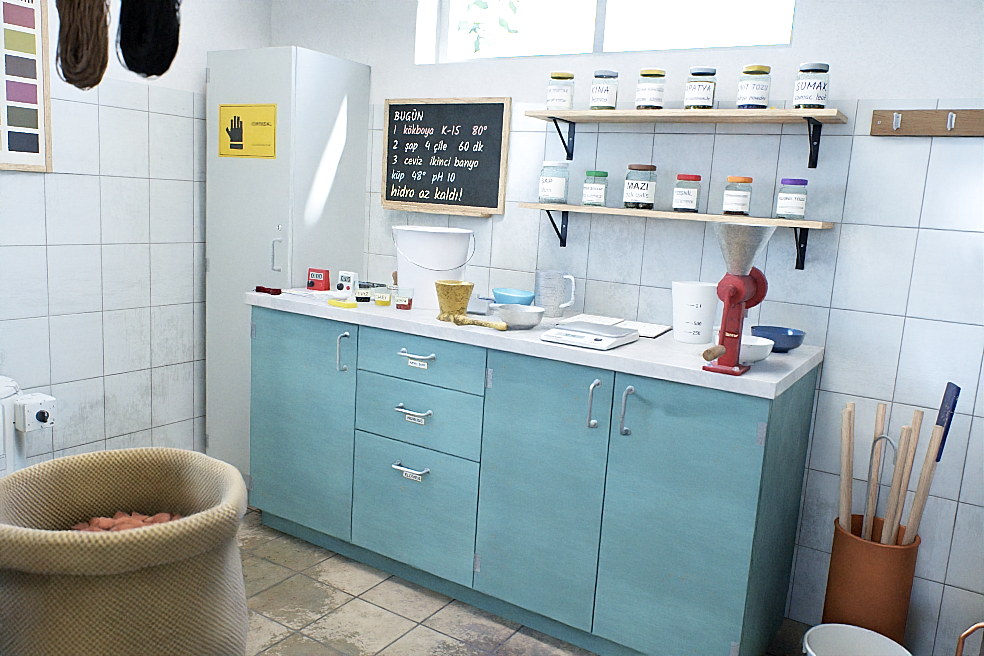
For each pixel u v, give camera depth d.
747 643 2.008
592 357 2.047
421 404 2.393
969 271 2.127
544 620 2.309
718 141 2.446
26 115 2.595
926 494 2.115
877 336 2.265
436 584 2.515
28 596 0.995
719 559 1.943
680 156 2.514
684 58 2.476
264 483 2.816
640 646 2.085
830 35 2.248
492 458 2.274
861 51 2.211
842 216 2.280
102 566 0.974
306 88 2.868
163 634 1.042
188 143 3.142
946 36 2.099
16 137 2.578
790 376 1.942
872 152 2.221
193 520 1.038
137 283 3.038
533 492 2.212
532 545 2.233
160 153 3.044
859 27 2.207
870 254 2.252
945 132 2.107
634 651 2.162
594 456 2.097
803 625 2.453
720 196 2.461
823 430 2.372
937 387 2.198
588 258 2.724
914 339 2.215
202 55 3.142
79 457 1.240
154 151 3.021
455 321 2.310
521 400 2.200
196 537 1.038
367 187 3.218
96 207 2.856
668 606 2.029
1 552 0.971
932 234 2.164
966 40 2.077
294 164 2.871
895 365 2.248
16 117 2.570
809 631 2.035
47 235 2.721
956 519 2.208
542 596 2.233
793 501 2.313
